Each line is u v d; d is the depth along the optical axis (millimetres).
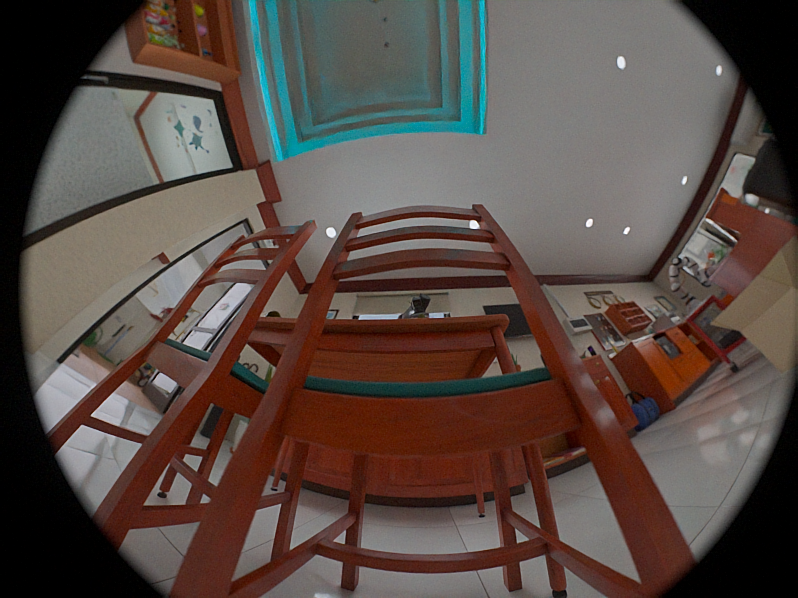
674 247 1707
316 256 2534
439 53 1142
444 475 660
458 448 119
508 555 77
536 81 935
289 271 2487
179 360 168
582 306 2115
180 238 729
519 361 1623
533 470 226
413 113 1650
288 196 1878
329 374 896
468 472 657
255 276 323
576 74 745
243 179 1273
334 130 1746
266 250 391
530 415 129
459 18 705
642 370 914
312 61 1108
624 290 2280
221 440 293
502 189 1847
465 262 286
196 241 969
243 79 781
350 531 184
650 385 786
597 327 1743
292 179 1736
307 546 84
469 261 284
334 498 559
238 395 204
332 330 584
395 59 1216
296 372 182
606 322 1774
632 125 869
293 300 2599
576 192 1705
